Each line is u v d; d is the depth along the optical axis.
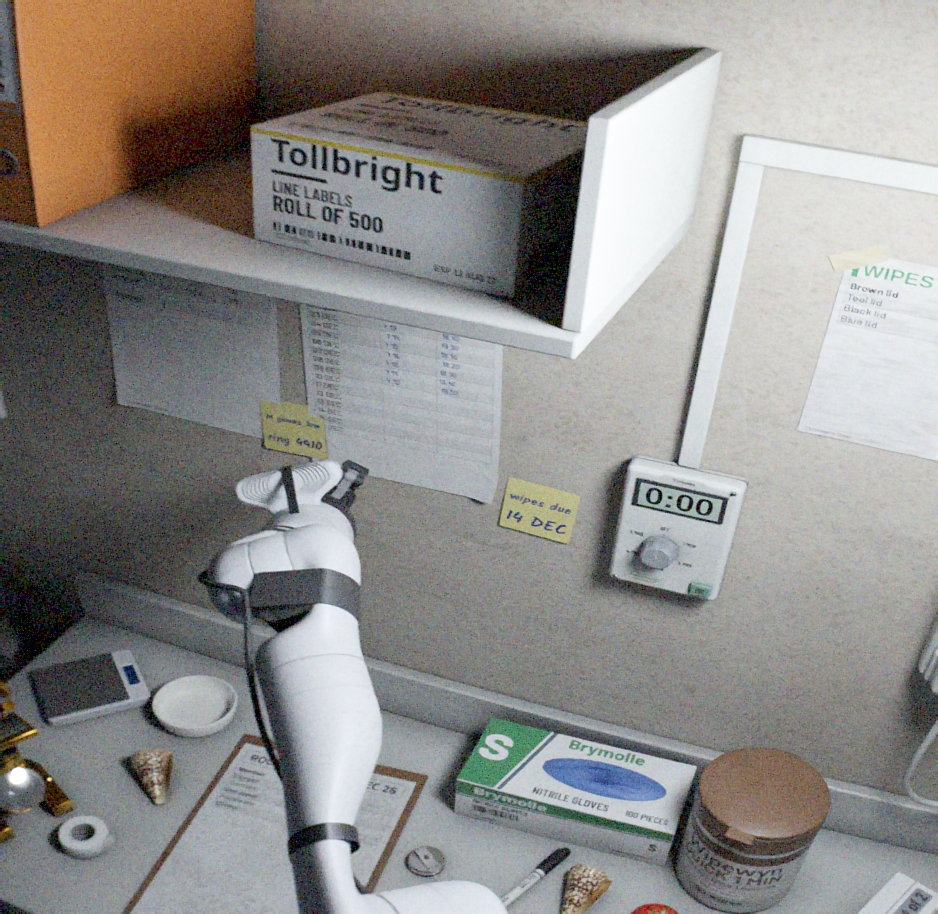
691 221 0.942
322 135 0.744
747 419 1.039
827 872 1.212
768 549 1.108
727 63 0.877
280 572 0.768
